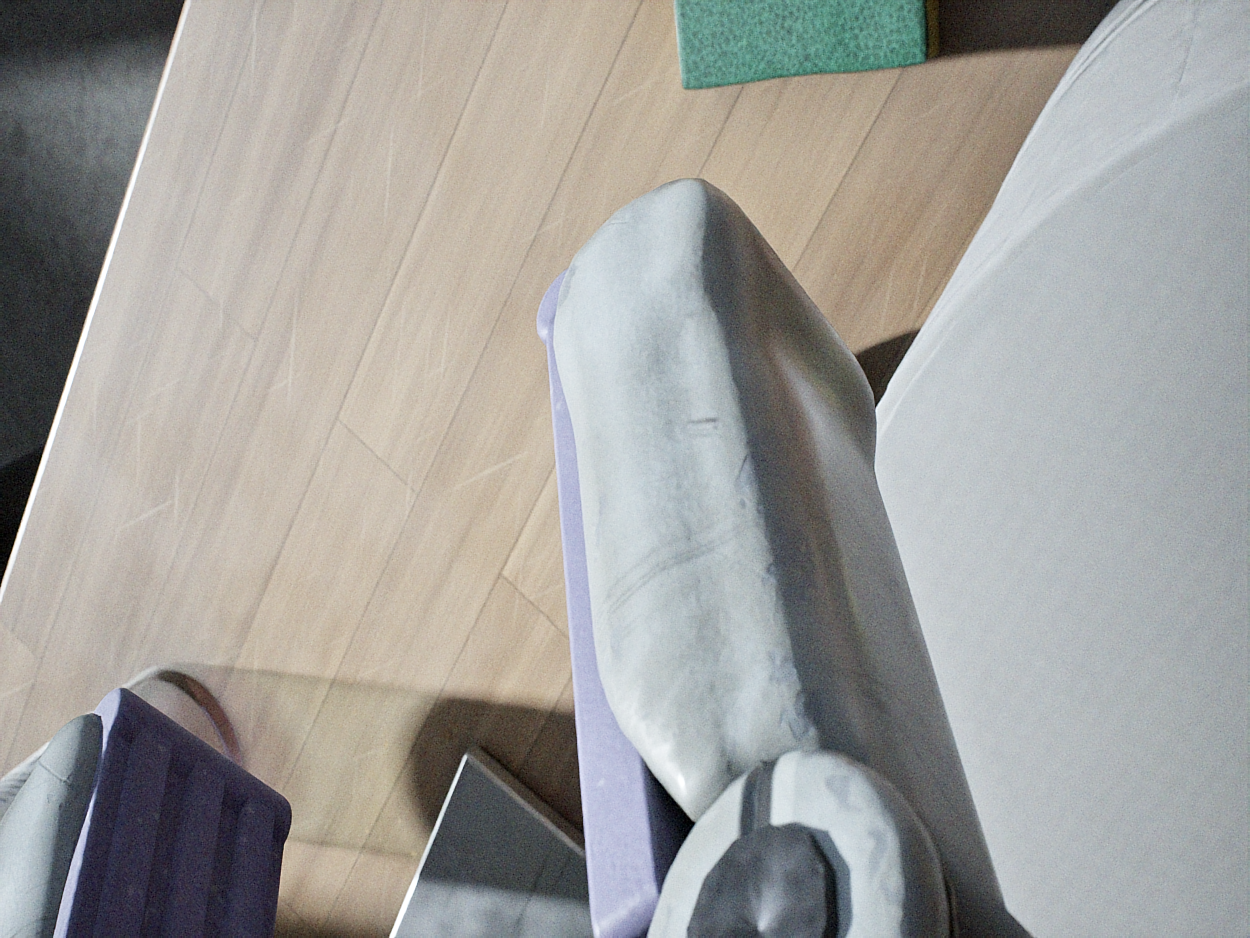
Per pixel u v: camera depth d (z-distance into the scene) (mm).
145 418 610
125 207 584
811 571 59
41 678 676
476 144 518
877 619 62
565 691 569
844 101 465
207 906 94
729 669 57
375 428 568
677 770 56
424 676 593
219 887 96
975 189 458
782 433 65
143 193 579
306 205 552
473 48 509
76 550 646
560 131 505
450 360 547
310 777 631
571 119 502
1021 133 448
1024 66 442
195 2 546
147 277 589
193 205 571
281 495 595
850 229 476
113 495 629
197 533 617
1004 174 453
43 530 650
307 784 633
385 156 533
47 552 652
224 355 586
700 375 68
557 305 78
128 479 623
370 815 624
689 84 459
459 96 516
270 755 636
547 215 515
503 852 589
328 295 559
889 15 430
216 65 550
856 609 60
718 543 61
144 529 627
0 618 675
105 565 642
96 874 89
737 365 67
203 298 582
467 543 567
